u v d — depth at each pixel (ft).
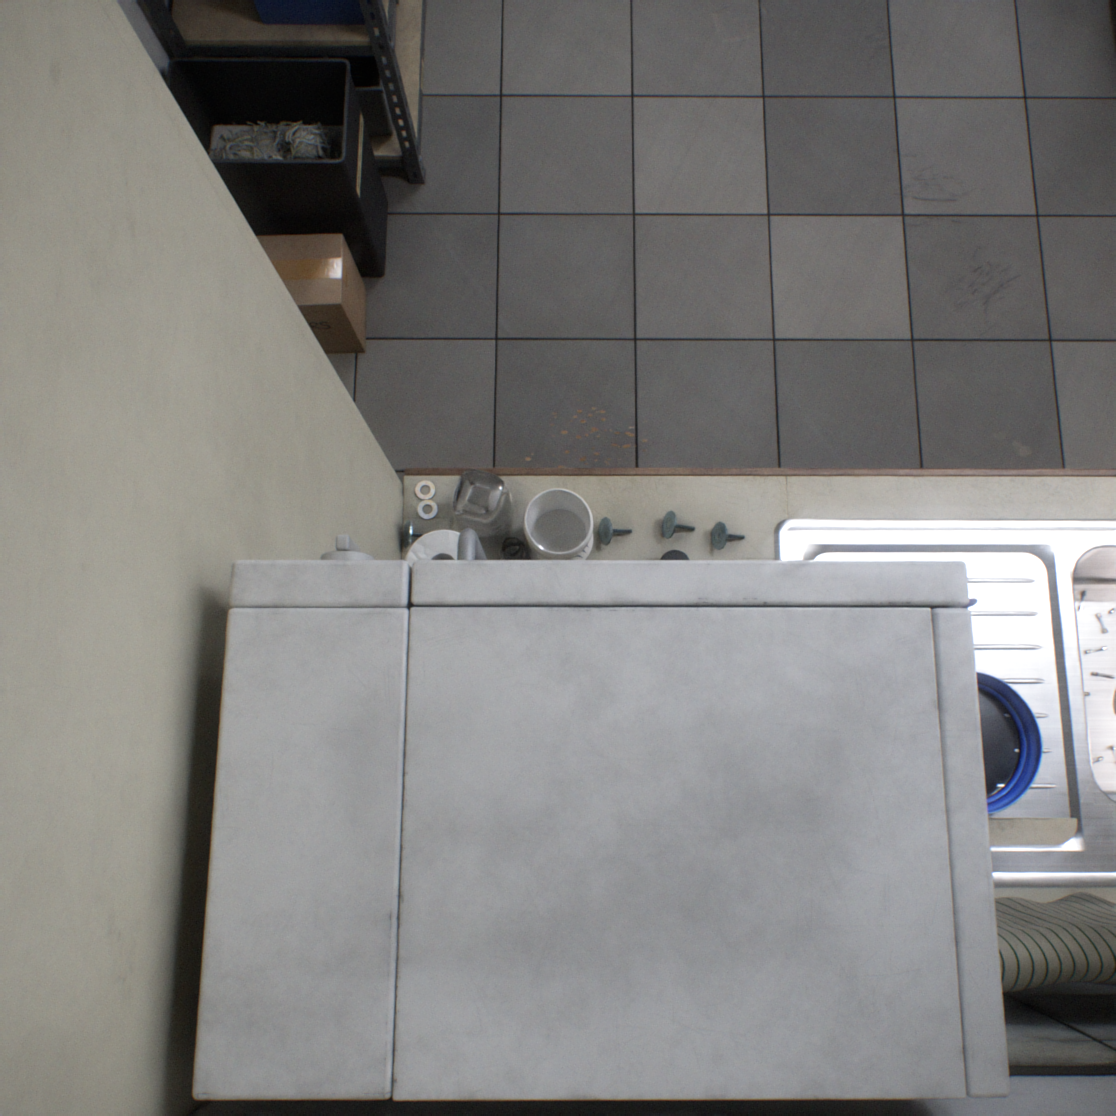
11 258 1.287
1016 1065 2.152
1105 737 4.509
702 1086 1.690
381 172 7.786
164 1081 1.766
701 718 1.817
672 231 7.698
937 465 7.321
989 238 7.704
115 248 1.576
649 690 1.827
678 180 7.789
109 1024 1.558
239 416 2.155
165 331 1.768
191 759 1.889
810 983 1.725
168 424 1.781
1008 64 8.022
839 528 4.148
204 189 1.952
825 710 1.822
